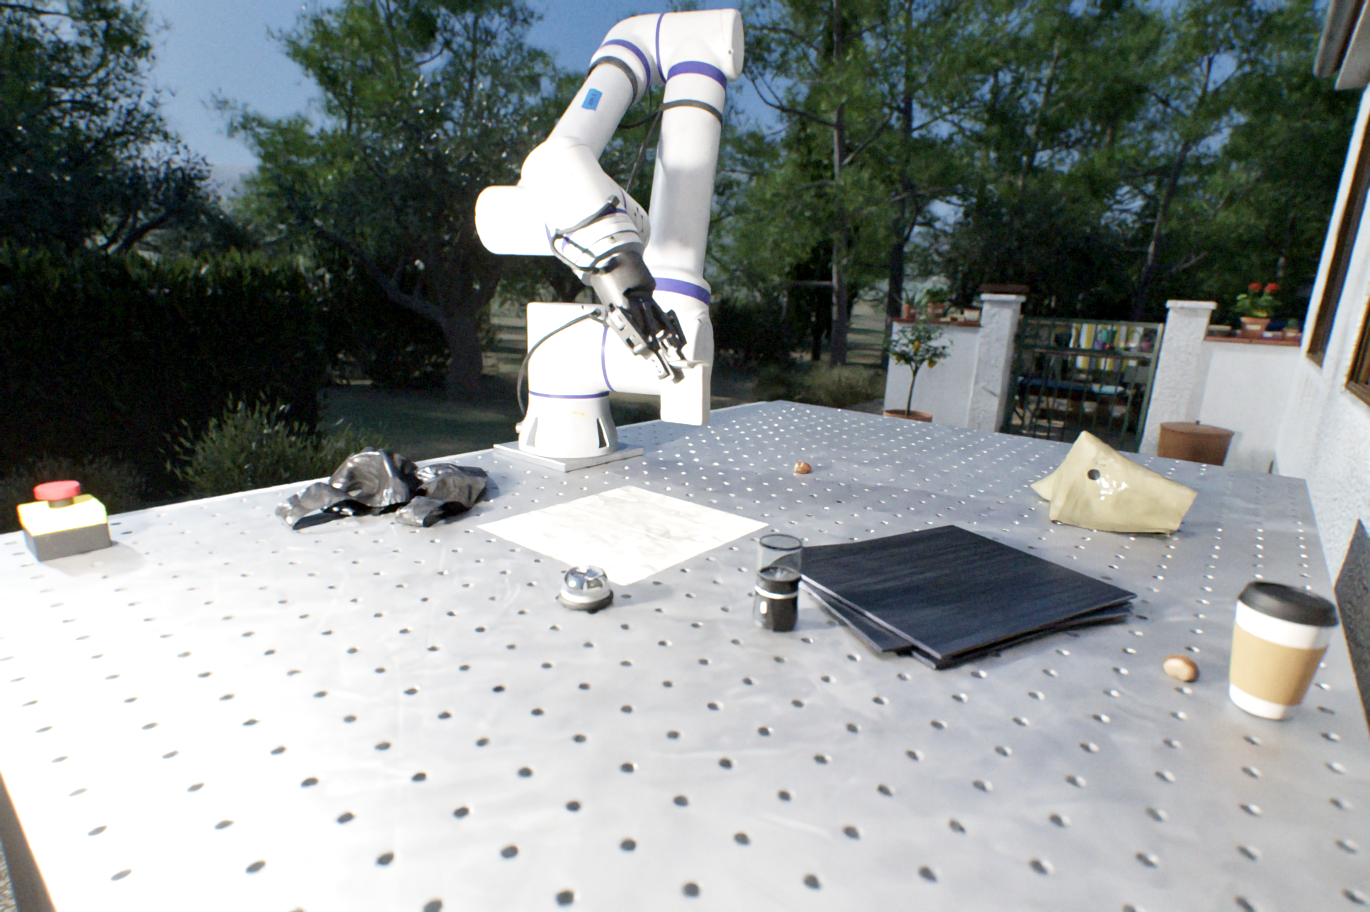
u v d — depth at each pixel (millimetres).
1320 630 556
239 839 422
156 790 459
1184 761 531
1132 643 714
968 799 481
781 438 1657
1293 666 568
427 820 443
